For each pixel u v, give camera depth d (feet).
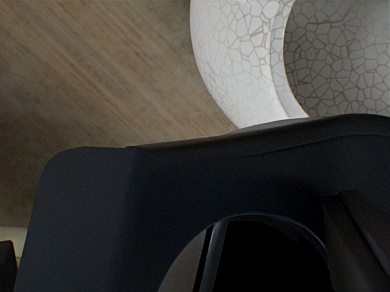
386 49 1.390
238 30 1.132
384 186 0.365
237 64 1.151
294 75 1.380
